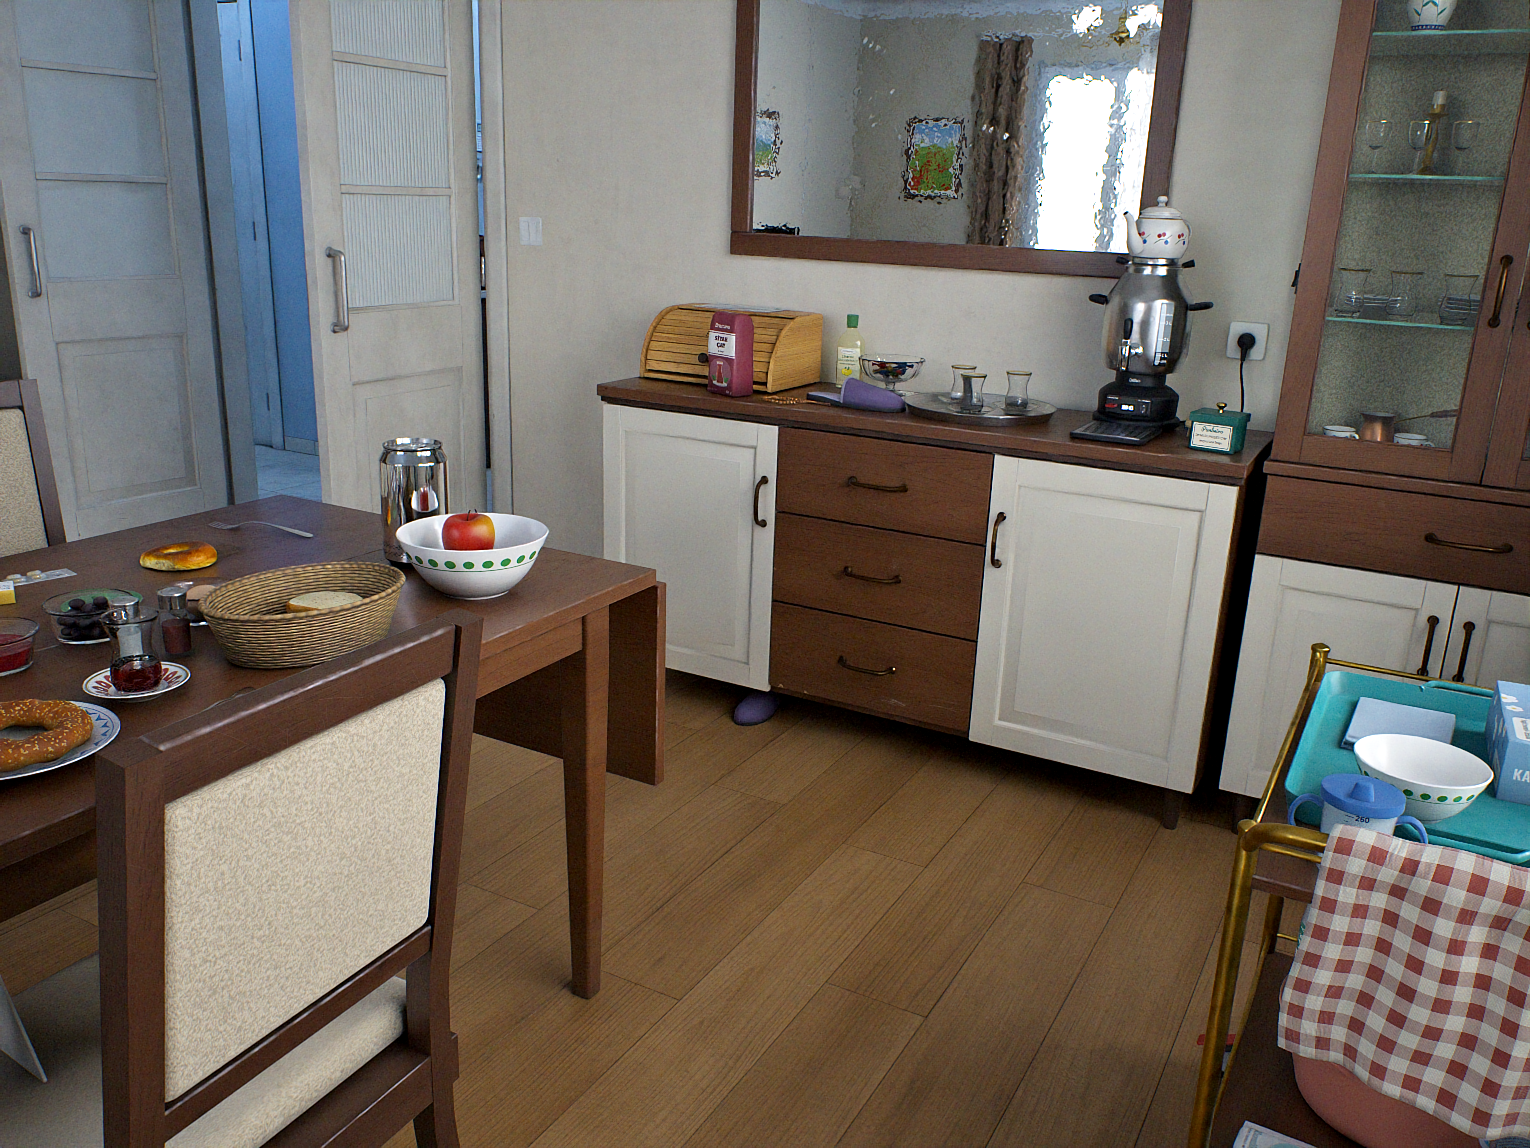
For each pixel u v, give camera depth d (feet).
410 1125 6.137
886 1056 6.762
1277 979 6.163
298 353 20.505
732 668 10.704
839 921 8.007
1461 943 3.633
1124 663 9.031
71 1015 4.388
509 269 12.734
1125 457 8.632
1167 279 9.067
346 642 5.182
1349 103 7.686
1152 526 8.697
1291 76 8.980
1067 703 9.316
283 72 19.195
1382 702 5.584
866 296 10.946
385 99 11.438
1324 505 8.310
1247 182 9.283
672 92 11.371
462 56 12.133
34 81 12.941
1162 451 8.598
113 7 13.432
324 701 3.478
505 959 7.482
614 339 12.325
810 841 8.988
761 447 10.041
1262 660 8.747
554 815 9.219
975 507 9.287
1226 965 4.287
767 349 10.457
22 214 13.045
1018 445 8.977
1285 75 8.997
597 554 13.078
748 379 10.203
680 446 10.431
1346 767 4.998
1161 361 9.151
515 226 12.569
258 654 5.018
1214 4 9.105
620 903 8.115
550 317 12.633
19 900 3.978
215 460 15.388
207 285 14.860
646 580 6.557
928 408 9.930
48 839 3.832
